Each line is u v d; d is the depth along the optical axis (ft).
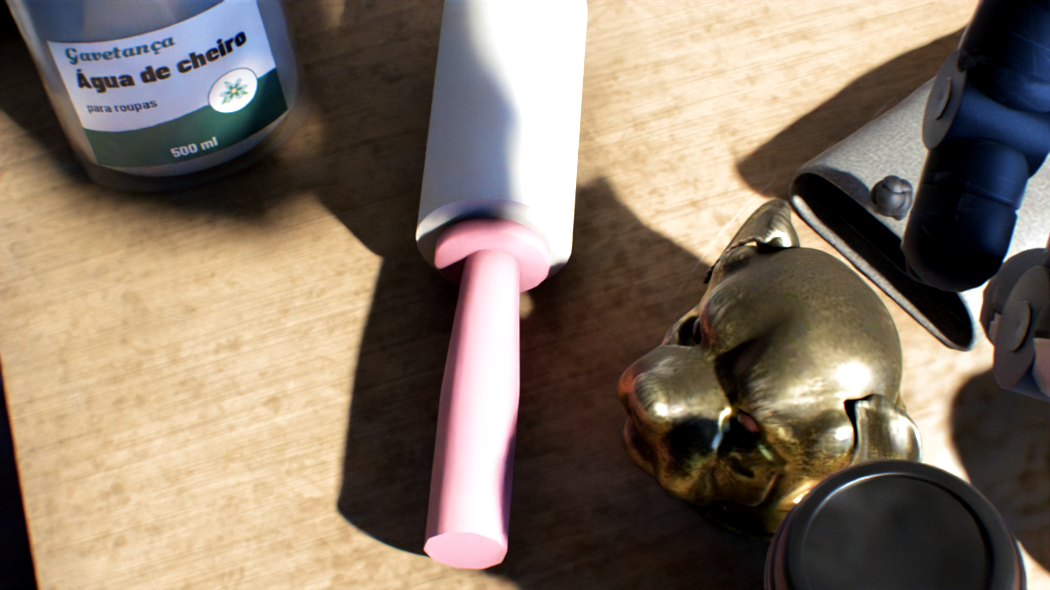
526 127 2.174
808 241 2.250
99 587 2.094
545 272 2.178
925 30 2.402
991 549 1.647
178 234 2.337
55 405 2.224
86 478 2.168
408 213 2.323
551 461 2.128
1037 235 2.128
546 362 2.195
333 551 2.093
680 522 2.074
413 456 2.146
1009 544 1.646
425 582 2.064
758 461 1.935
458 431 2.018
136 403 2.215
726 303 1.955
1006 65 1.276
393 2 2.504
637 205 2.299
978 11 1.291
